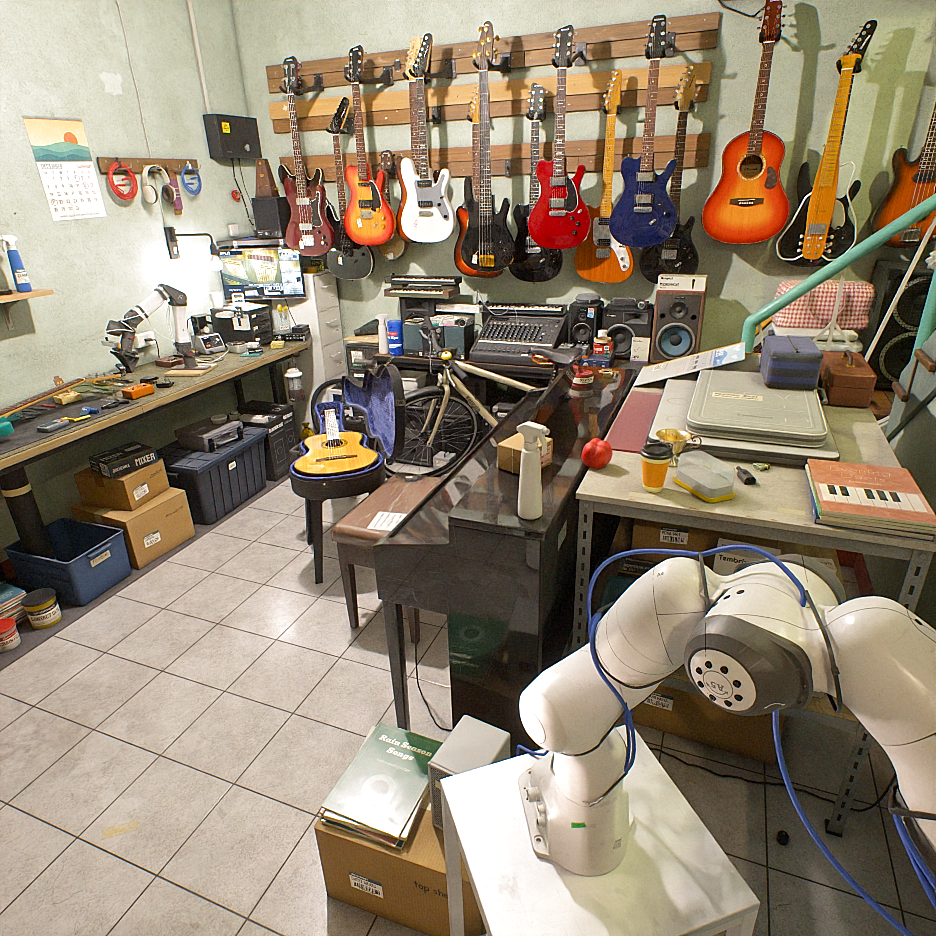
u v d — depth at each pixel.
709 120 3.149
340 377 4.472
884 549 1.398
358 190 3.661
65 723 2.205
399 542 1.663
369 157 3.861
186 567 3.097
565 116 3.385
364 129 3.825
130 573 3.038
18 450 2.416
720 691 0.616
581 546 1.687
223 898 1.643
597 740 0.882
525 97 3.404
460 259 3.782
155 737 2.136
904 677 0.549
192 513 3.455
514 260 3.662
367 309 4.308
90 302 3.233
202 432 3.486
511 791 1.157
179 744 2.106
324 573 3.011
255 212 3.991
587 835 0.993
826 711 1.609
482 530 1.535
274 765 2.017
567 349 3.062
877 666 0.559
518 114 3.450
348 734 2.122
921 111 2.837
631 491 1.615
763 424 1.774
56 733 2.166
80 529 3.065
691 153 3.217
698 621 0.708
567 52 2.994
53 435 2.555
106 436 3.419
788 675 0.589
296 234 3.824
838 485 1.522
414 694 2.279
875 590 2.552
